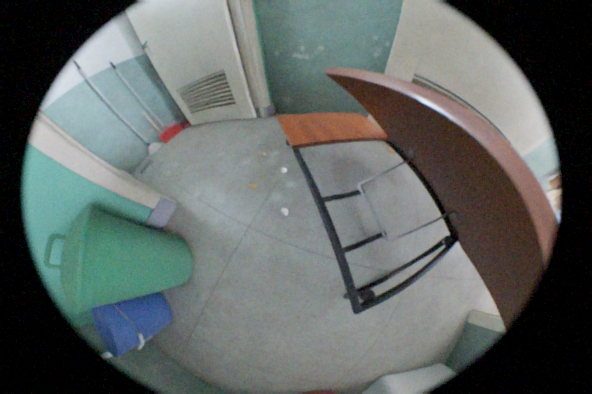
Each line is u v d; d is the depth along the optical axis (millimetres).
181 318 156
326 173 455
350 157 497
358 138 262
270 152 535
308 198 404
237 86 501
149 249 159
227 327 170
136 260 109
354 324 168
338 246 155
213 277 271
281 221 368
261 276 280
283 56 349
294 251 318
